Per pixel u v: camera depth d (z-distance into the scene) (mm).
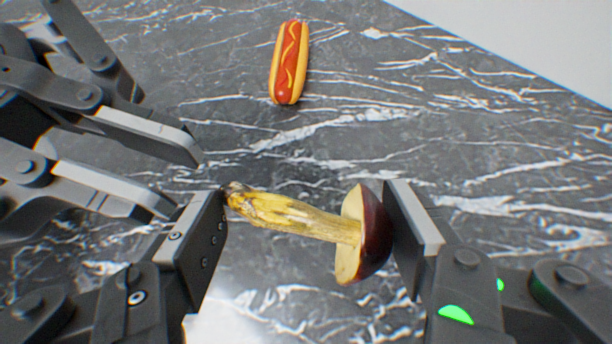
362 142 343
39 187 99
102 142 379
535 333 60
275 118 371
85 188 100
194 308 81
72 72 446
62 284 299
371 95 373
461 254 64
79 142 382
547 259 63
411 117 353
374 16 441
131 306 59
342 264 102
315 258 288
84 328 61
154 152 119
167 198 104
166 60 439
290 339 258
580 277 57
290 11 465
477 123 341
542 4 311
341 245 110
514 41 357
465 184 308
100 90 111
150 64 438
